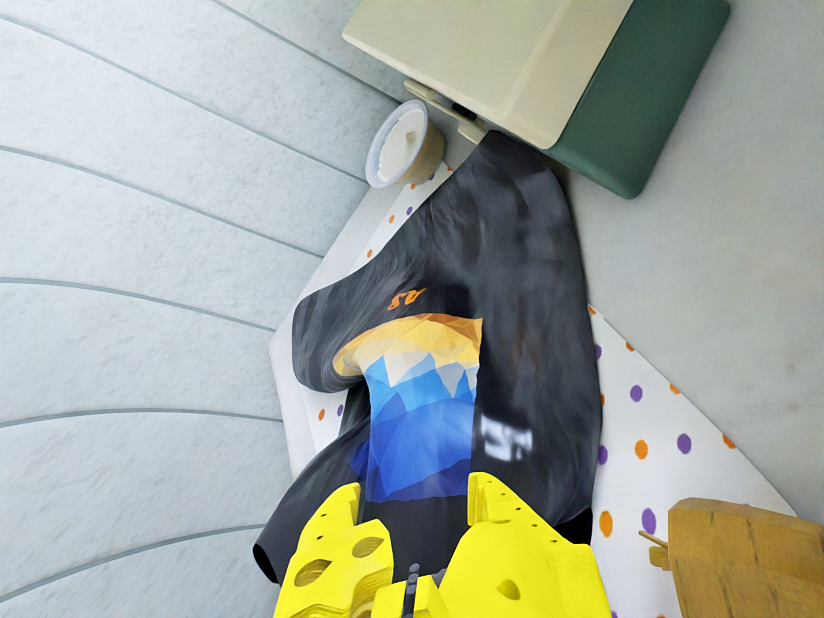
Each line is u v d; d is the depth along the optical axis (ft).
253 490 2.276
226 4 1.946
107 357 1.939
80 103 1.772
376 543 0.436
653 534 0.964
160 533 2.143
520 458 1.153
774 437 0.922
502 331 1.374
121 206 1.876
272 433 2.271
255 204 2.095
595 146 1.235
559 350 1.246
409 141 1.903
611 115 1.251
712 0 1.390
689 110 1.373
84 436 1.962
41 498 1.956
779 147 1.180
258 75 2.030
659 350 1.119
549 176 1.494
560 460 1.115
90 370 1.926
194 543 2.210
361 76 2.220
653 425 1.045
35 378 1.867
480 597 0.387
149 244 1.936
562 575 0.441
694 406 1.017
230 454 2.203
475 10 1.378
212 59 1.947
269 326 2.194
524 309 1.367
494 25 1.284
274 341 2.008
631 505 1.003
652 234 1.266
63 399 1.912
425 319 1.412
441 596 0.381
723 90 1.341
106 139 1.823
